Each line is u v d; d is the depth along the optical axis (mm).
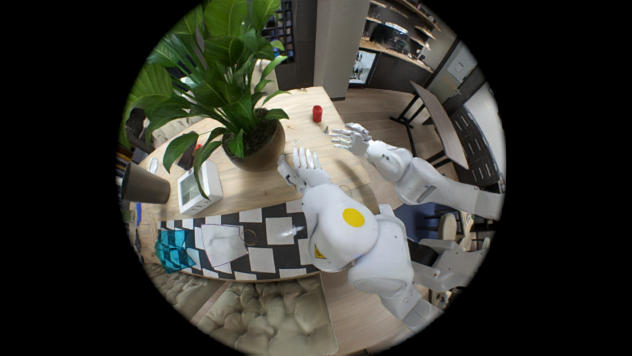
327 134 543
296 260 345
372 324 532
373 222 113
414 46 1211
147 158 469
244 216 396
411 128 1636
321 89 686
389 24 787
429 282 173
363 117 1629
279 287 355
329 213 117
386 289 75
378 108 1749
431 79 1491
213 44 69
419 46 1167
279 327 147
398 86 1874
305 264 340
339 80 1380
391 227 123
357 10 484
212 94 132
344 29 704
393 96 1981
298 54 1217
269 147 313
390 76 1622
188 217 362
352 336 466
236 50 105
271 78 596
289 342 93
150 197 243
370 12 767
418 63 1245
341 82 1418
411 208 1120
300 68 1443
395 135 1536
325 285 830
